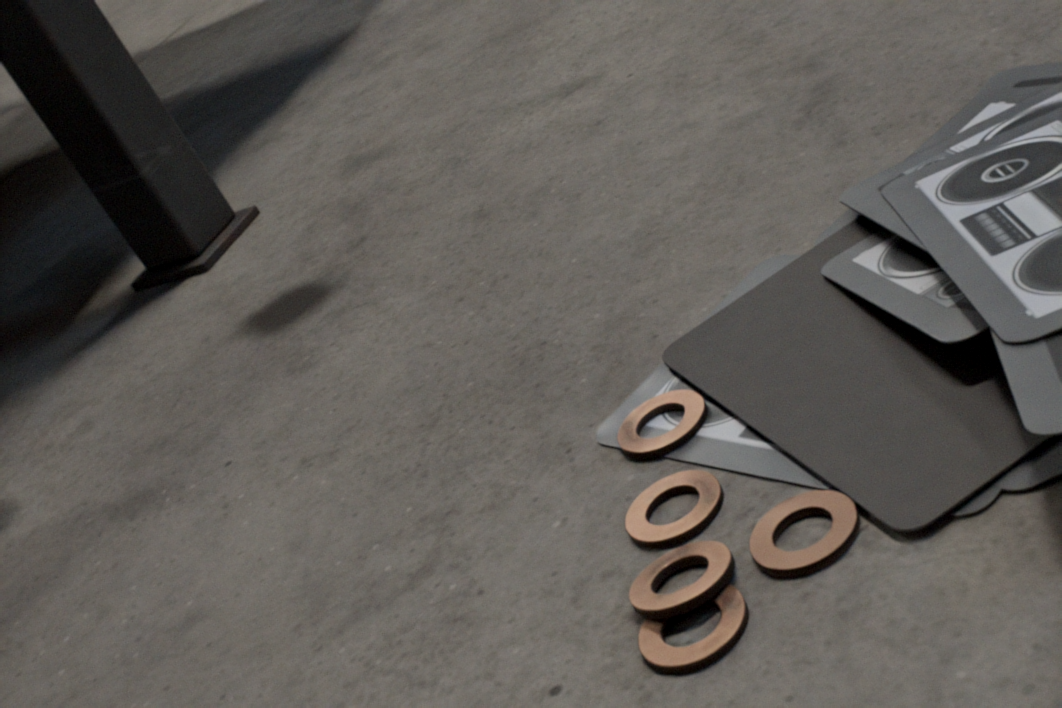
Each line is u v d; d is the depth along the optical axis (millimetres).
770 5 754
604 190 663
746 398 467
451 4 1068
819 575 389
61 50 790
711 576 399
